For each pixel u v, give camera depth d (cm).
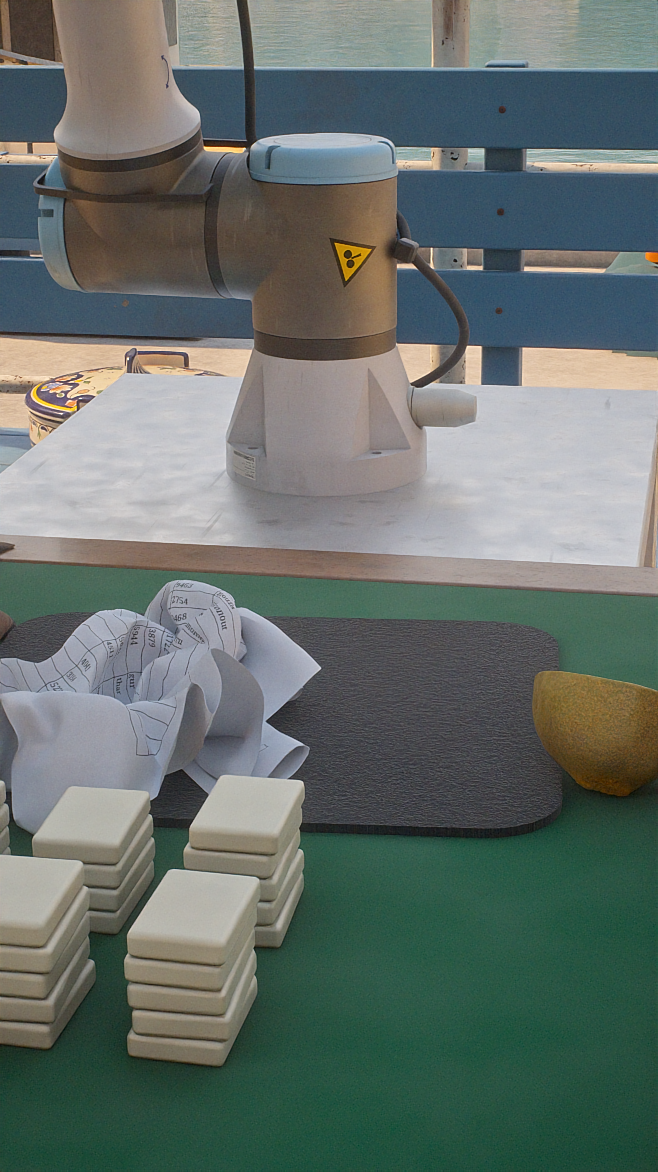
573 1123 52.5
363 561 96.2
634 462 128.5
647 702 69.2
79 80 118.9
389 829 68.5
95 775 67.9
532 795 70.6
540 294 223.0
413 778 72.1
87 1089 54.3
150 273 123.5
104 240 123.0
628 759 69.4
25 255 534.8
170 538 114.6
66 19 116.9
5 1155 51.5
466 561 96.0
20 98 227.4
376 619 87.8
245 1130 52.4
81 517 118.6
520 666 82.3
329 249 119.1
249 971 57.3
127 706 71.0
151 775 69.7
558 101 215.9
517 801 70.2
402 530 115.5
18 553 98.0
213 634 74.1
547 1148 51.5
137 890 63.8
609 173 217.7
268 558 96.8
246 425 125.1
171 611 75.8
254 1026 57.2
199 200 120.1
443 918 63.0
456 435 135.4
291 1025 57.2
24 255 534.0
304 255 119.4
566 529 115.3
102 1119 52.9
